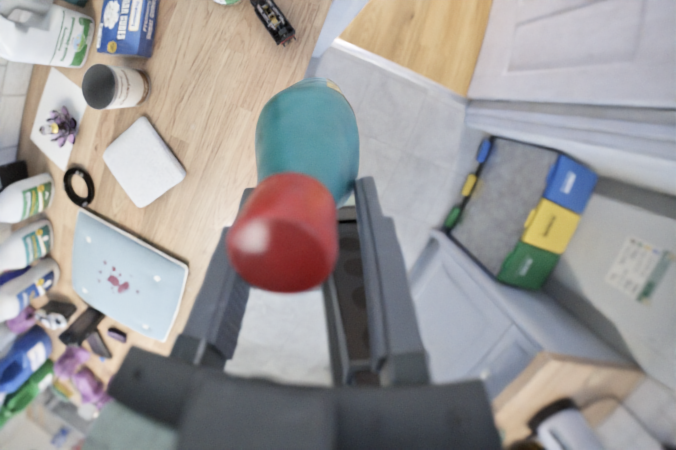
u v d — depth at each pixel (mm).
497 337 494
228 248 74
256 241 70
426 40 1182
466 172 1145
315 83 190
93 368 562
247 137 446
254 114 443
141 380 53
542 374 299
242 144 448
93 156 509
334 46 1277
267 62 437
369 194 120
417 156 1204
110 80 453
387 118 1234
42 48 381
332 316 668
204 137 460
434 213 1182
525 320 463
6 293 387
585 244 545
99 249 472
